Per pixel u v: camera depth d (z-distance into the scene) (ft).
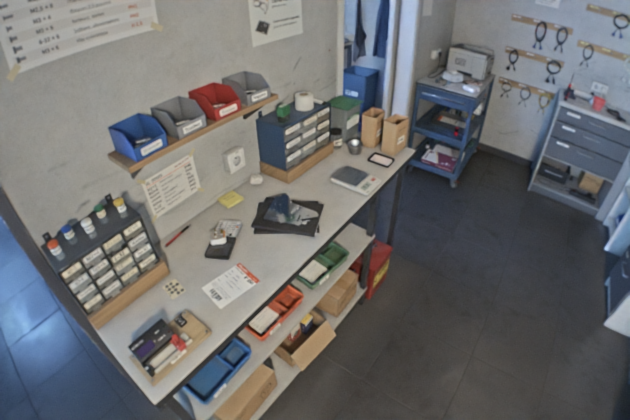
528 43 8.433
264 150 4.532
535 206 8.747
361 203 4.218
